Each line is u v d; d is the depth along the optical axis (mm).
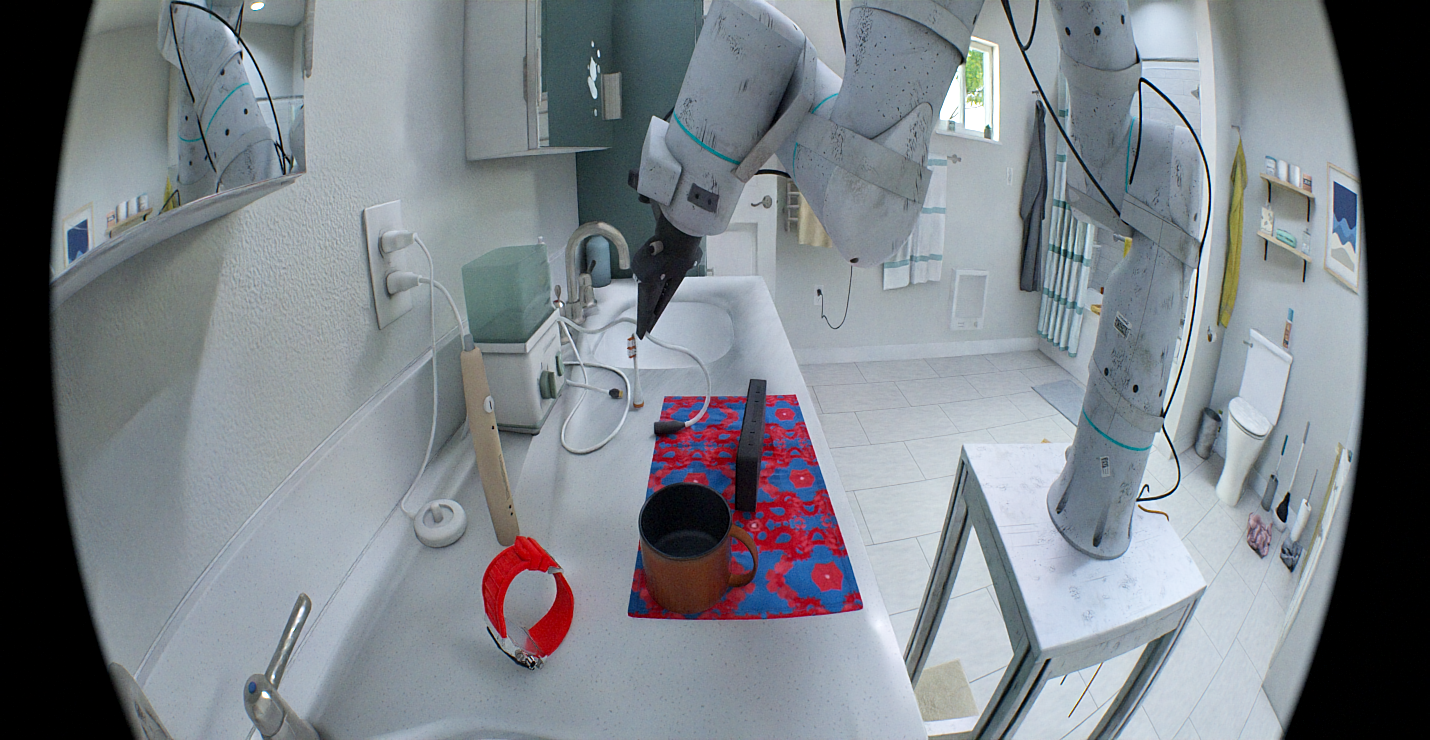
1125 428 302
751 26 327
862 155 299
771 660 268
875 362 2915
